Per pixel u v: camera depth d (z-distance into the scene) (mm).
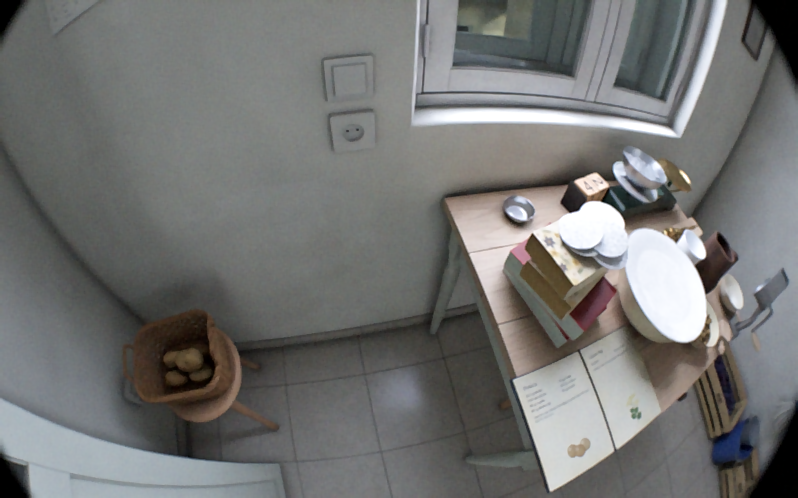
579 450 376
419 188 724
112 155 437
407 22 416
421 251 924
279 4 348
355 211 740
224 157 540
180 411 663
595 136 679
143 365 645
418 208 776
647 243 519
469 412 1097
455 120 598
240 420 1046
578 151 715
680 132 710
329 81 471
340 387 1166
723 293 500
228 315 996
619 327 522
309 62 442
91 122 361
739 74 444
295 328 1160
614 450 363
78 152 389
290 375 1187
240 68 415
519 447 986
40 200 405
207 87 420
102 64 292
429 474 945
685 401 944
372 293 1058
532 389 457
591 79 613
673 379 426
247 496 581
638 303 432
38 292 396
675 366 444
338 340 1292
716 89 528
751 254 786
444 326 1334
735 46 350
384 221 789
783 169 463
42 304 405
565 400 437
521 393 454
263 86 453
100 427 491
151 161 487
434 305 1237
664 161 711
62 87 269
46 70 218
